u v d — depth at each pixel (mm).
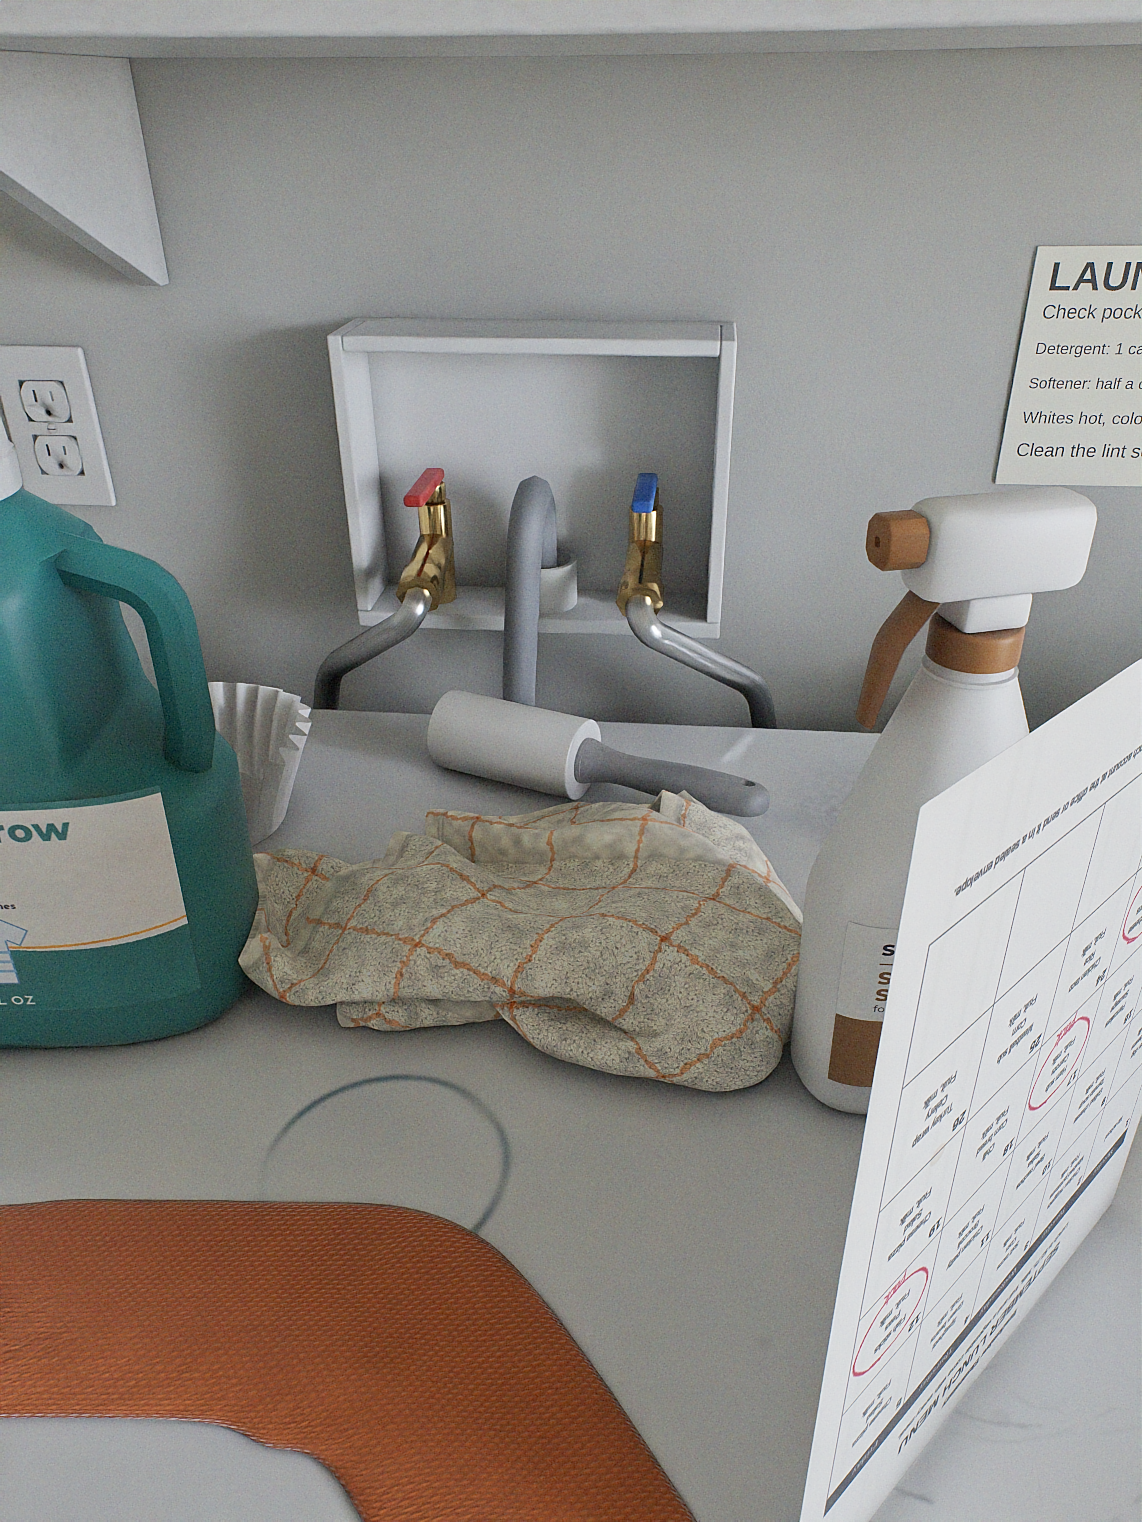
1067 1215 412
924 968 226
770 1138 495
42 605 454
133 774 496
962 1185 301
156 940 513
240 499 873
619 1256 445
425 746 795
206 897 520
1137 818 292
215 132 750
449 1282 431
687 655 781
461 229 763
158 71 737
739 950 537
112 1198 471
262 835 693
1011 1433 387
